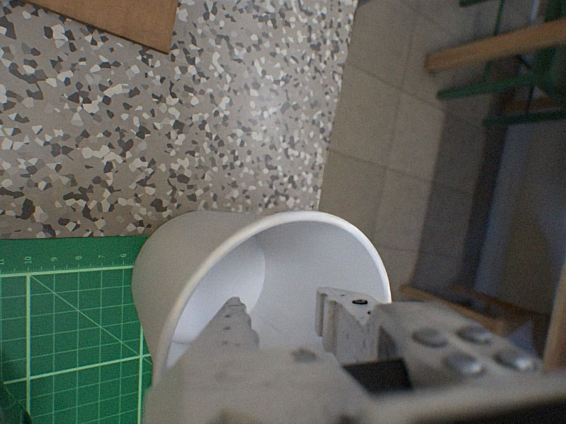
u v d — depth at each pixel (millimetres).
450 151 1785
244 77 217
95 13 170
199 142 208
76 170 177
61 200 175
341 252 163
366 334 96
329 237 158
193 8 197
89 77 176
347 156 1441
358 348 102
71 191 177
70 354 183
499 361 64
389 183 1586
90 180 181
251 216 151
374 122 1496
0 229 164
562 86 1359
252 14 215
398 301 1713
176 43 195
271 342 202
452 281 1927
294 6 229
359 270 162
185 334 206
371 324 93
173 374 65
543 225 1828
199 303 208
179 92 199
